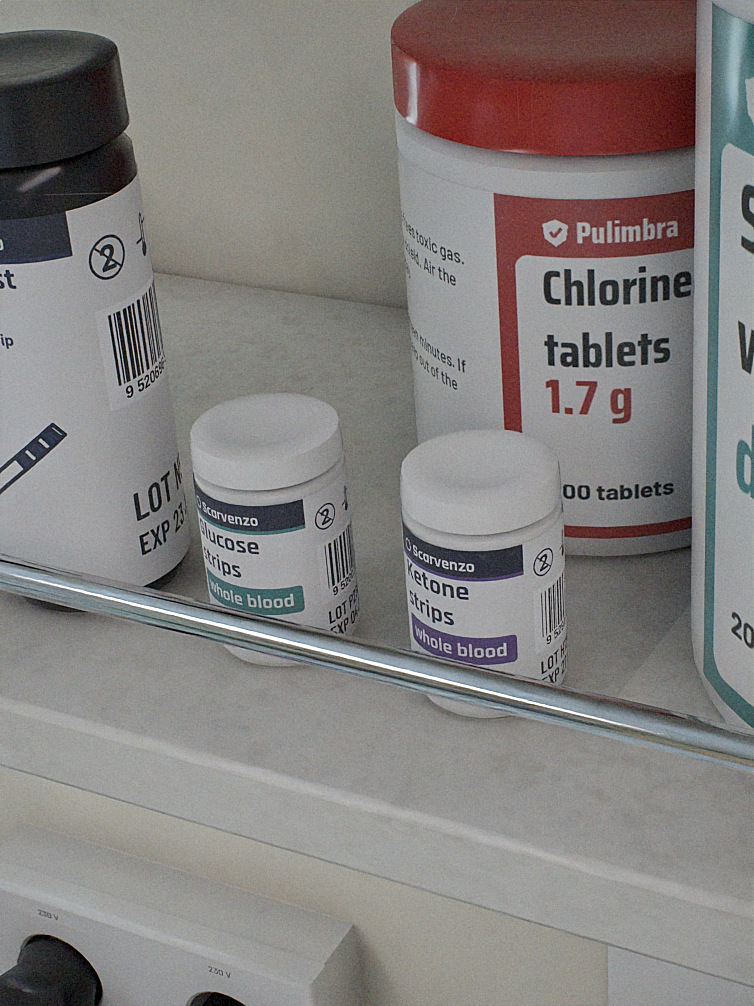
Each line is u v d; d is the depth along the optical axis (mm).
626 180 401
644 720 340
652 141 398
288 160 584
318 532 406
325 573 411
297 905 752
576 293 414
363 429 518
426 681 358
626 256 409
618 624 427
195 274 623
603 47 411
